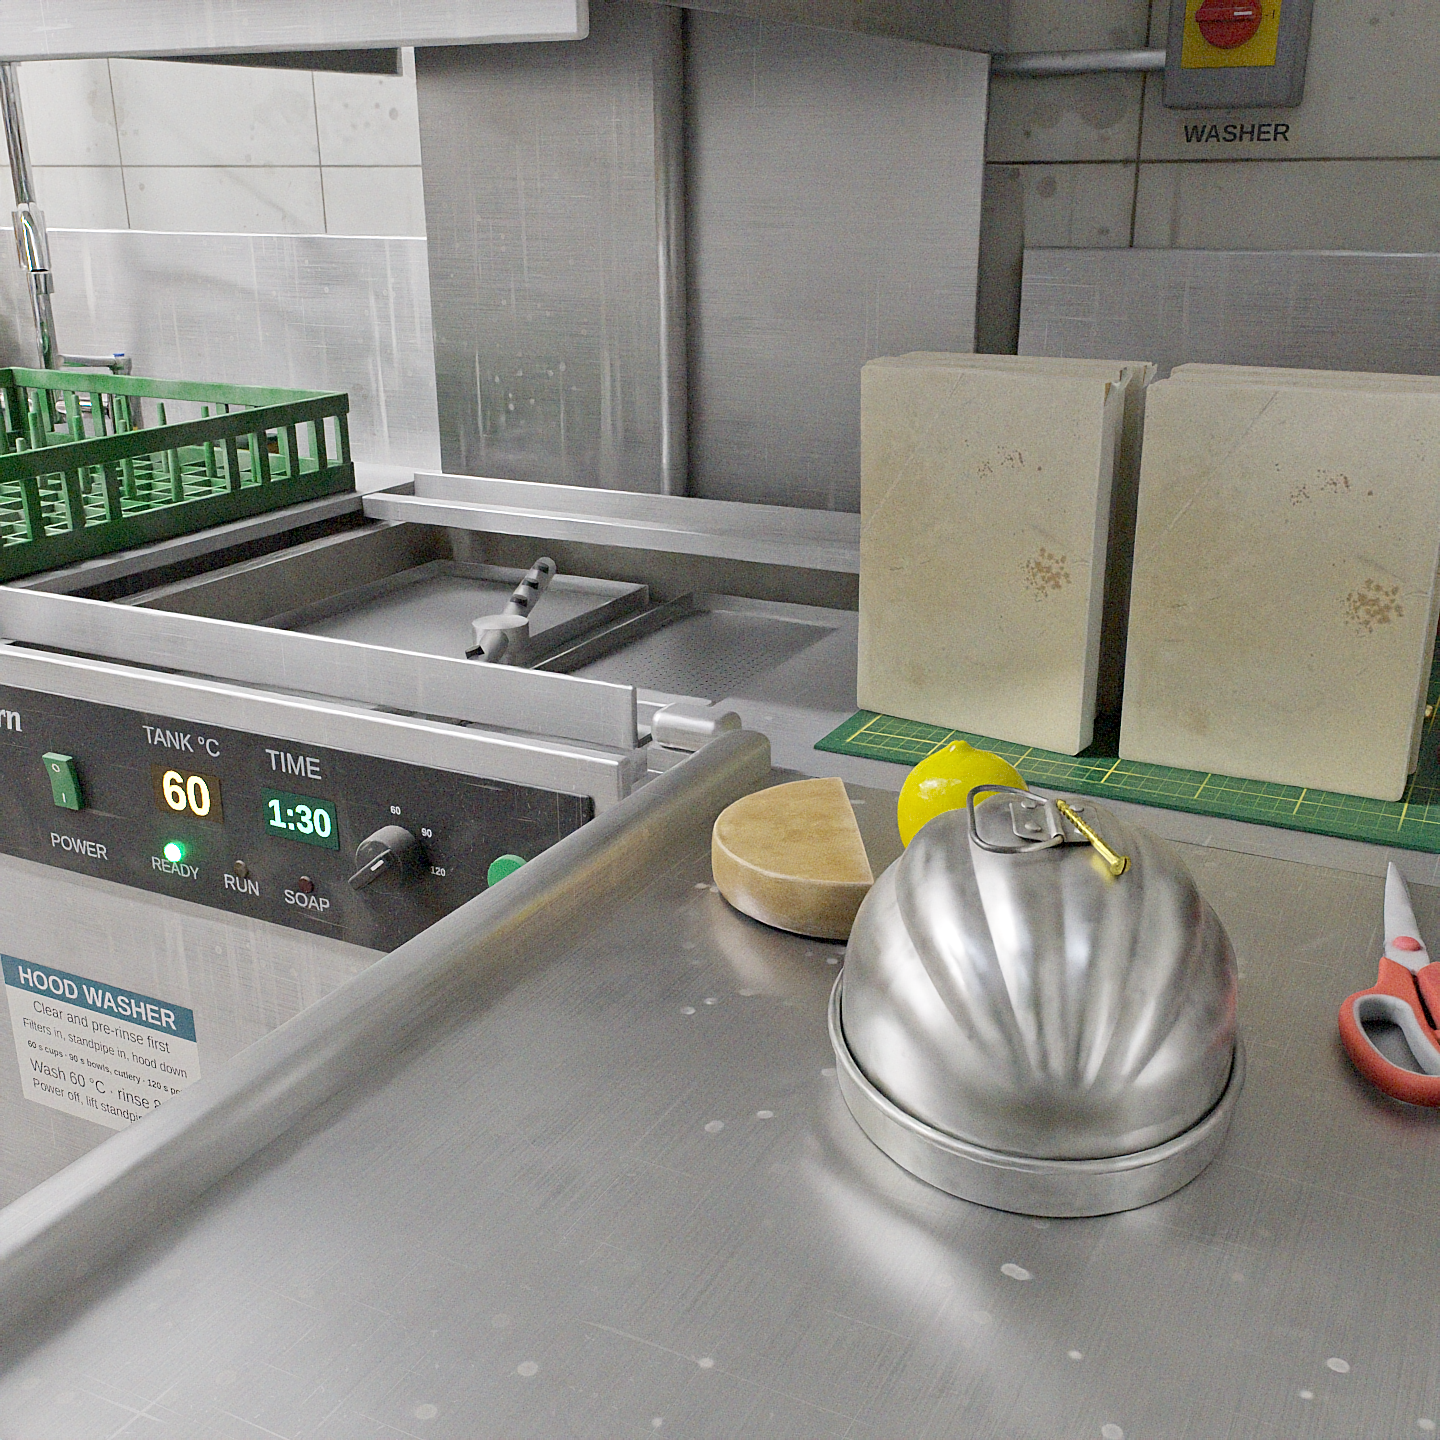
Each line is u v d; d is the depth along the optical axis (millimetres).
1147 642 886
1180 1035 525
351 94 1736
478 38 819
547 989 671
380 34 845
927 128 1394
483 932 676
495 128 1589
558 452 1667
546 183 1581
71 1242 493
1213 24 1251
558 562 1687
